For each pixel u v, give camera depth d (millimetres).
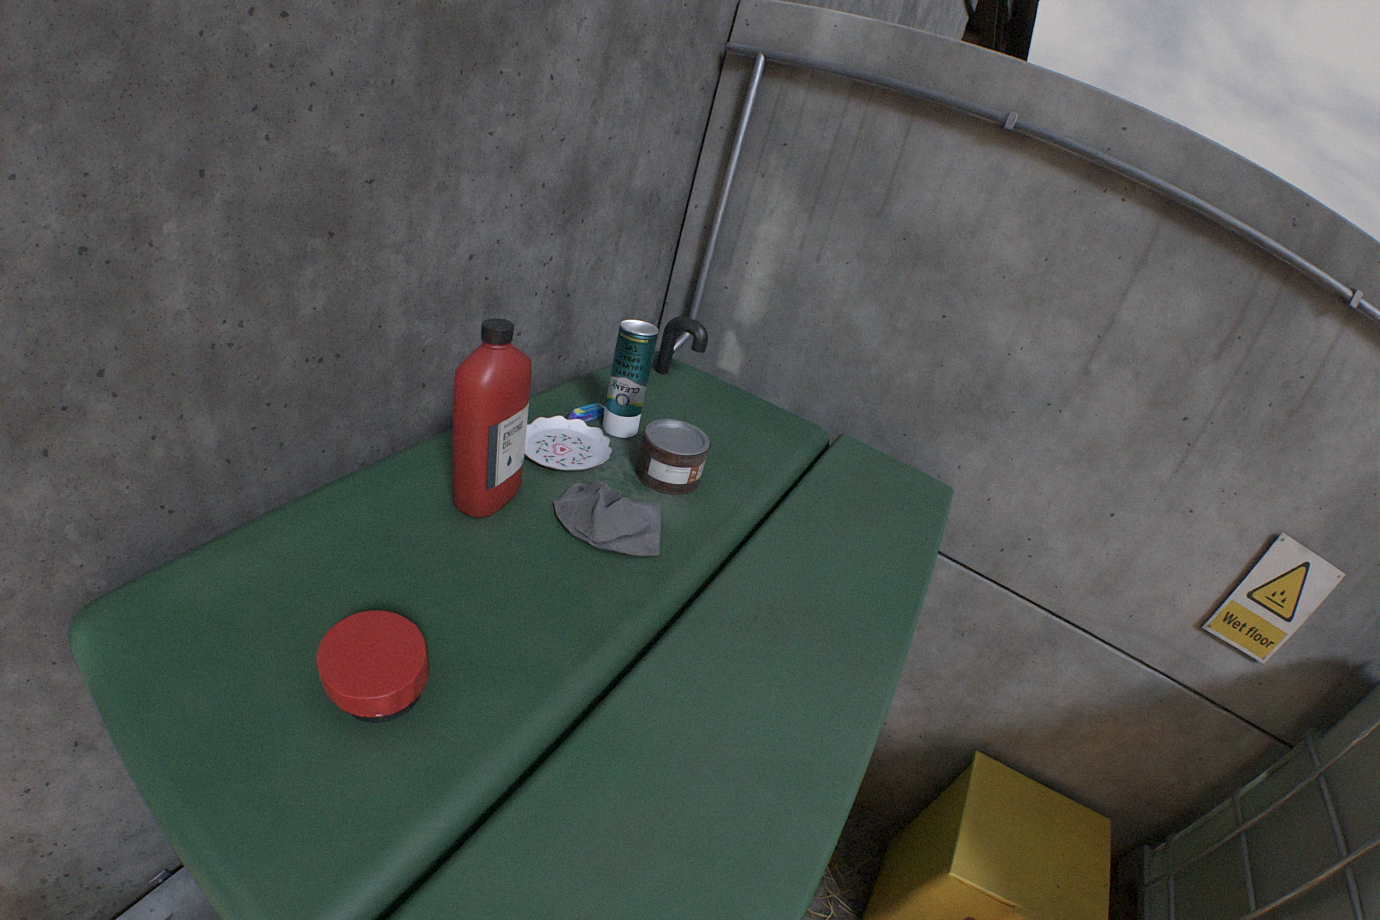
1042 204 854
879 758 1564
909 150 933
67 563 424
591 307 1107
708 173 1147
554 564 667
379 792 396
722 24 963
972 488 1131
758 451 1009
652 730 516
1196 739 1025
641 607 646
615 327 1219
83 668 380
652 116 954
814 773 511
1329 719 817
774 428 1099
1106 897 997
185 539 560
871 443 1213
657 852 418
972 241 945
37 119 249
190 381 496
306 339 609
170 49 317
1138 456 924
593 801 443
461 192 704
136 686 380
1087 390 936
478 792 429
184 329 466
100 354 393
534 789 439
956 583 1232
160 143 356
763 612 683
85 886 499
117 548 478
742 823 455
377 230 623
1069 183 814
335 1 418
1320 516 746
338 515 635
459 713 478
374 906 331
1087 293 873
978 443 1090
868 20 858
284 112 446
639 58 840
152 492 500
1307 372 691
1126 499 964
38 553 389
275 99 430
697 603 672
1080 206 820
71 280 340
